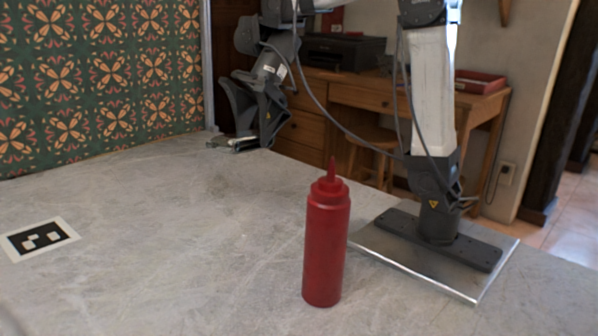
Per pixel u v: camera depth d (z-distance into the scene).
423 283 0.594
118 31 0.942
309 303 0.540
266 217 0.750
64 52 0.870
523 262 0.650
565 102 2.001
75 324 0.496
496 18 1.982
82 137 0.953
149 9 0.992
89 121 0.957
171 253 0.638
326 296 0.528
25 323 0.494
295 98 2.261
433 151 0.604
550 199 2.247
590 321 0.535
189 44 1.095
